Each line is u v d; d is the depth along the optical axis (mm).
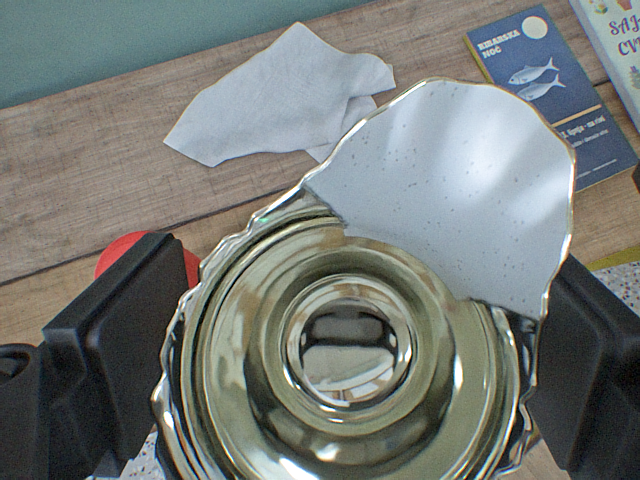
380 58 474
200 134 443
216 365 99
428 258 100
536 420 86
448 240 91
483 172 84
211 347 96
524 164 80
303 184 88
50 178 429
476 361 99
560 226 78
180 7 432
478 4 494
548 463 495
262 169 441
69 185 428
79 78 473
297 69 464
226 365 105
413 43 480
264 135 433
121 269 81
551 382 80
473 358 101
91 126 443
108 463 75
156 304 87
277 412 126
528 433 80
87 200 426
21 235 416
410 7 489
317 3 495
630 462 62
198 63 463
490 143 82
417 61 475
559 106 461
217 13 457
